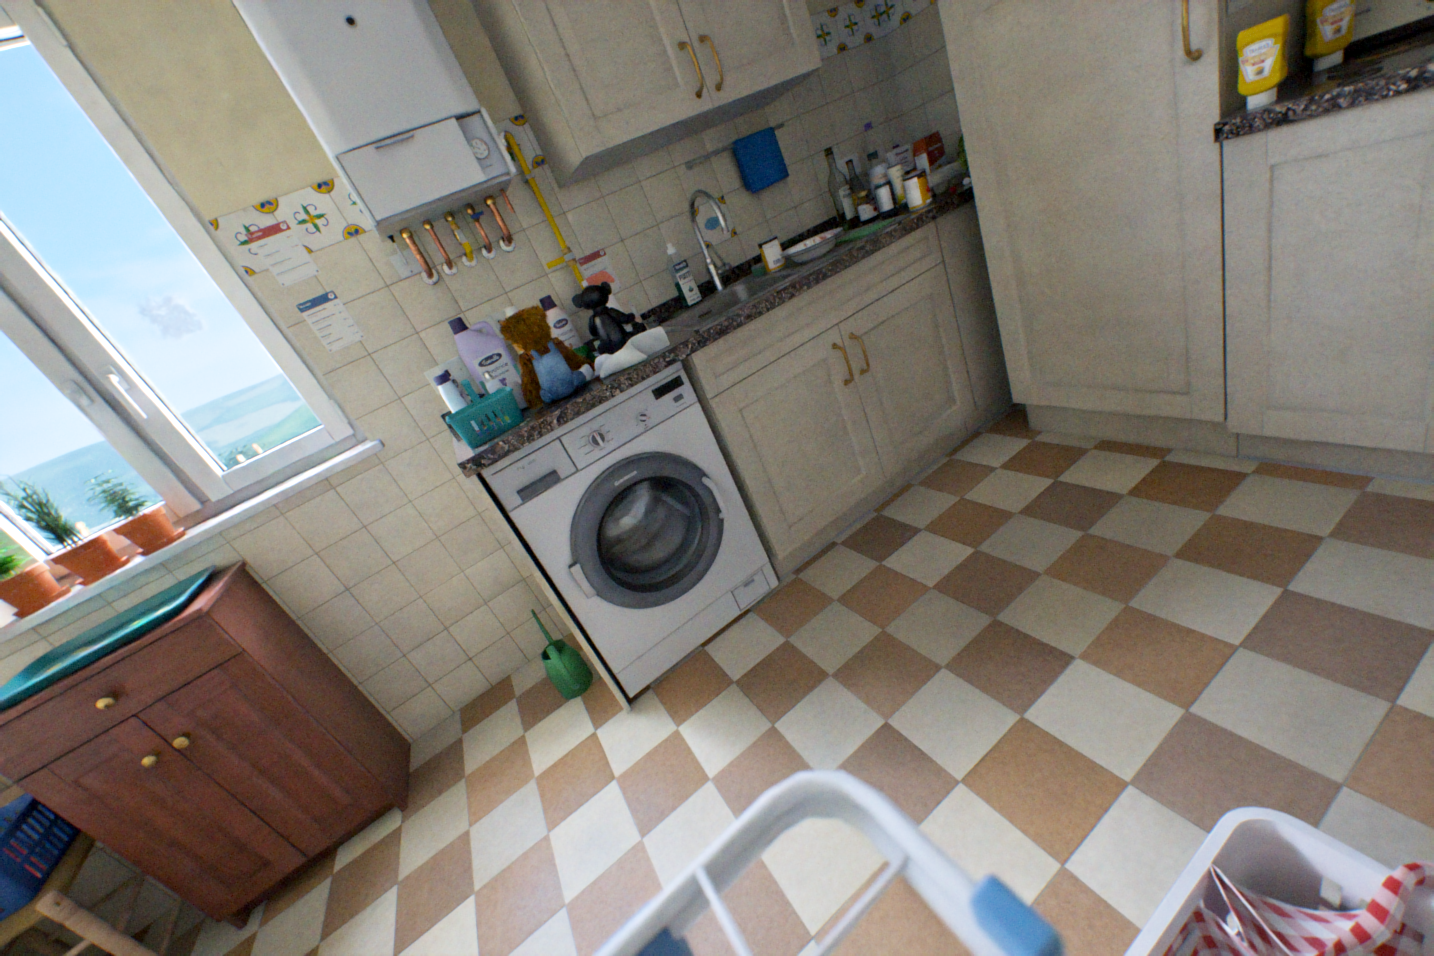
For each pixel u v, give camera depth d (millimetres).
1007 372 2081
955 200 1736
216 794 1366
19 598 1350
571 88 1424
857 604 1599
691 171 1949
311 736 1440
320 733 1449
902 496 1980
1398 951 601
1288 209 1127
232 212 1411
